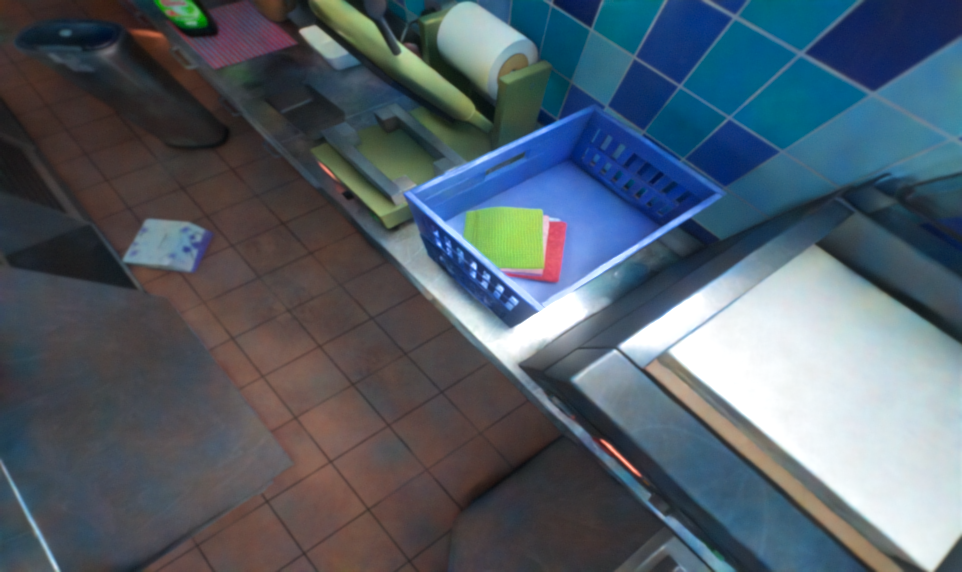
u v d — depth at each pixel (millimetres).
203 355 1408
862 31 334
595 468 979
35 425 750
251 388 1412
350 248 1677
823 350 397
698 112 508
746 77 432
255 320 1517
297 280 1599
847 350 399
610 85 585
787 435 359
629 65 533
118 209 1678
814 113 408
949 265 379
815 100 398
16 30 2083
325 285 1598
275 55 923
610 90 592
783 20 369
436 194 476
